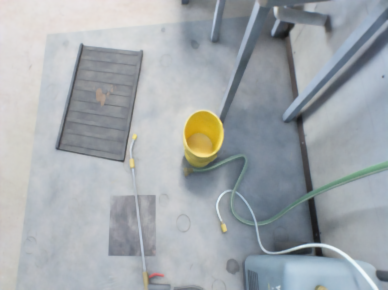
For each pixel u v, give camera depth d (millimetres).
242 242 1054
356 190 791
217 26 1206
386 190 683
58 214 1169
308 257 740
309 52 1043
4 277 1130
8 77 1388
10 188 1230
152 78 1284
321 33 960
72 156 1230
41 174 1226
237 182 1091
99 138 1228
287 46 1232
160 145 1195
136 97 1268
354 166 797
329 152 920
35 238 1154
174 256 1071
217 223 1084
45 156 1246
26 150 1269
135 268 1076
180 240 1084
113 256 1098
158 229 1105
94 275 1088
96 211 1153
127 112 1245
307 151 1068
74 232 1141
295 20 901
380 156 700
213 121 1033
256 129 1163
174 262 1065
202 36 1312
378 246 712
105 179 1184
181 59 1293
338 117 869
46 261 1124
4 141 1295
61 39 1406
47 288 1096
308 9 1048
